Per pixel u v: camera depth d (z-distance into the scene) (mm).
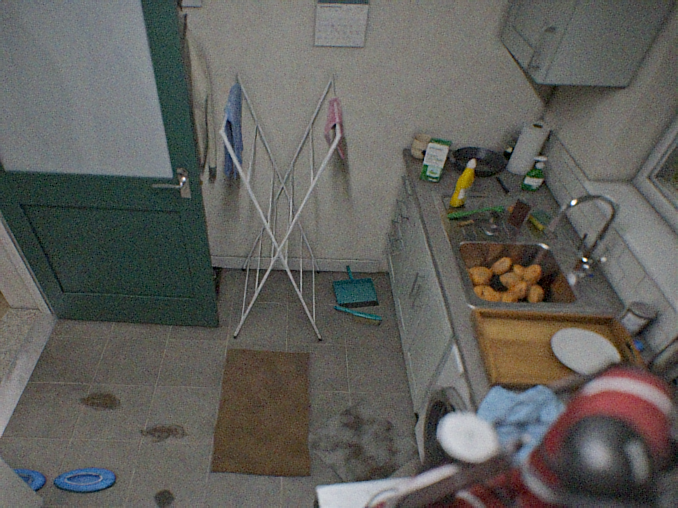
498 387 1432
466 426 757
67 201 2159
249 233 2941
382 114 2340
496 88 2226
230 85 2255
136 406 2426
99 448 2266
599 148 1882
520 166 2279
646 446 561
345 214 2809
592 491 560
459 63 2147
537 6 1767
